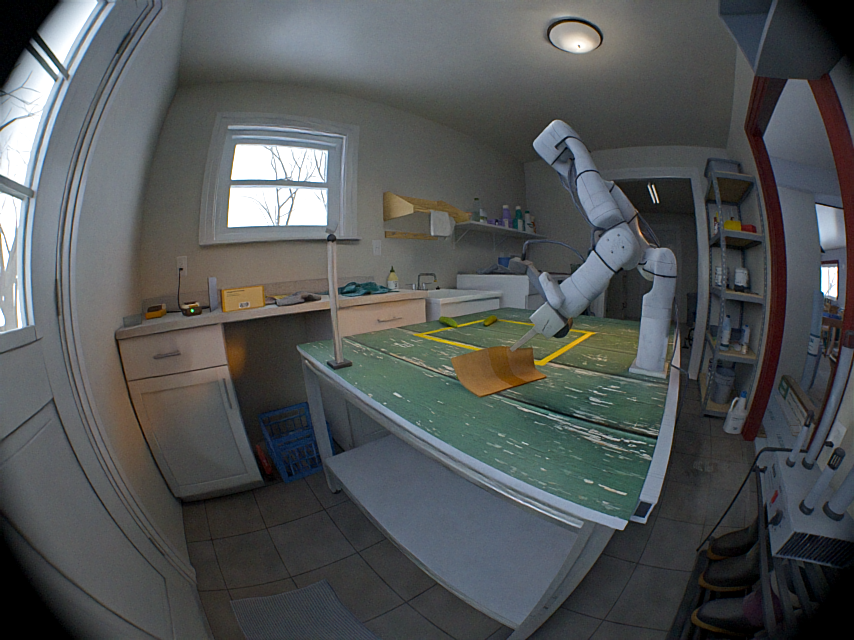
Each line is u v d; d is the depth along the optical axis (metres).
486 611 0.430
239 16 0.465
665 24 0.380
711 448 1.003
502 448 0.410
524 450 0.398
